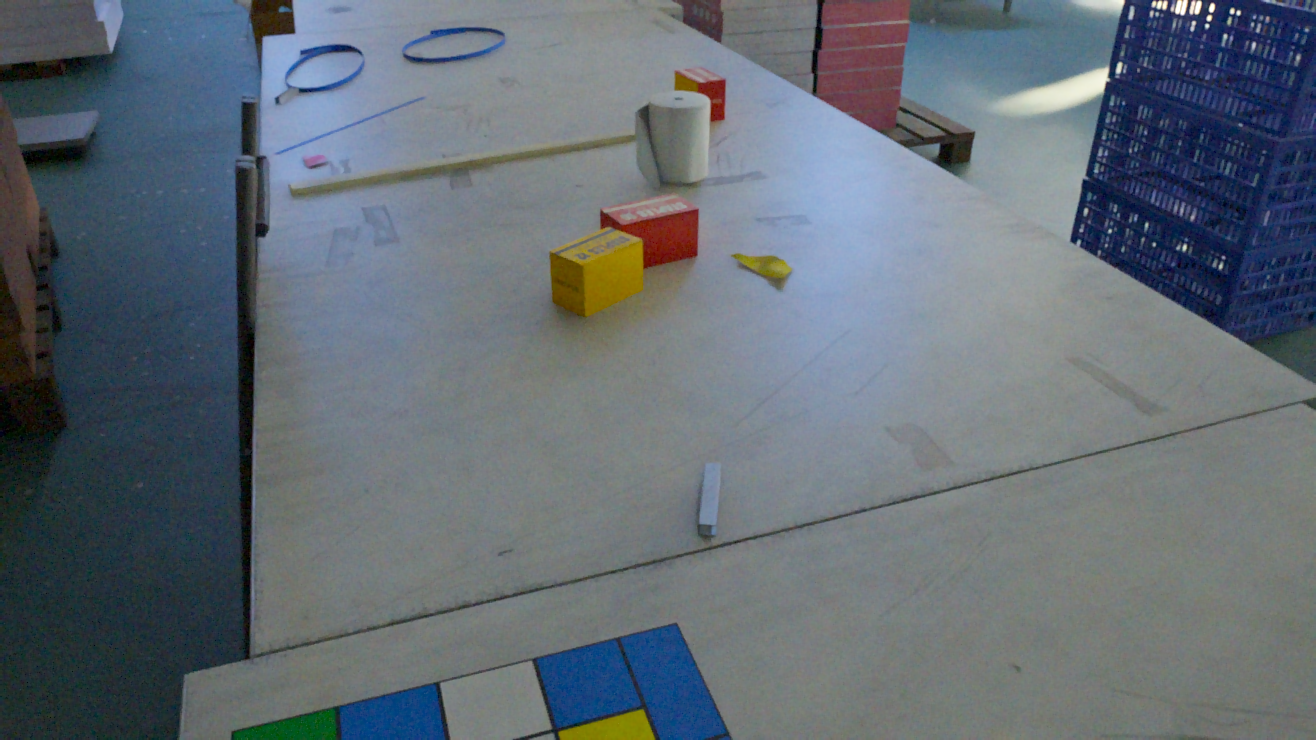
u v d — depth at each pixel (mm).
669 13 3068
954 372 1144
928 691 739
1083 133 4313
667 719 713
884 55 3737
